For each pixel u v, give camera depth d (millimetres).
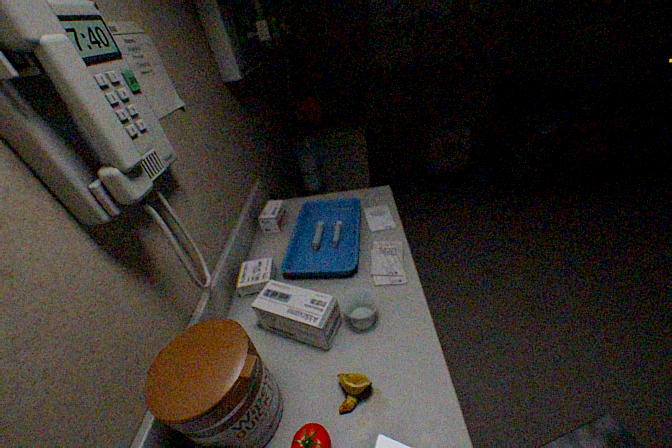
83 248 349
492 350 1348
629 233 1795
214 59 776
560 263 1690
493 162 2452
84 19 343
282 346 555
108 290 376
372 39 2144
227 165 777
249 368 342
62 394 306
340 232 809
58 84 265
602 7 1833
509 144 2166
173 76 580
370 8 2015
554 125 1903
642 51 2042
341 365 508
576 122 1901
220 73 795
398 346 520
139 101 421
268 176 1133
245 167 904
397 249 714
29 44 242
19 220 287
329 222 856
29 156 291
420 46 2175
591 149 2017
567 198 2161
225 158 770
